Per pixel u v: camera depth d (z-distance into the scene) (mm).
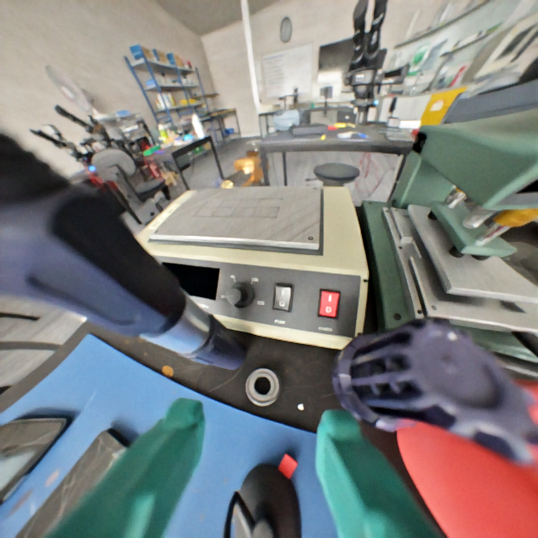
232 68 3812
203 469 103
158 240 191
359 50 554
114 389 145
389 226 211
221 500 93
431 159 154
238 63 3708
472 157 107
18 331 1059
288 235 156
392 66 3085
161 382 148
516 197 87
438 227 166
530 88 321
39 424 130
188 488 97
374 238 214
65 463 114
